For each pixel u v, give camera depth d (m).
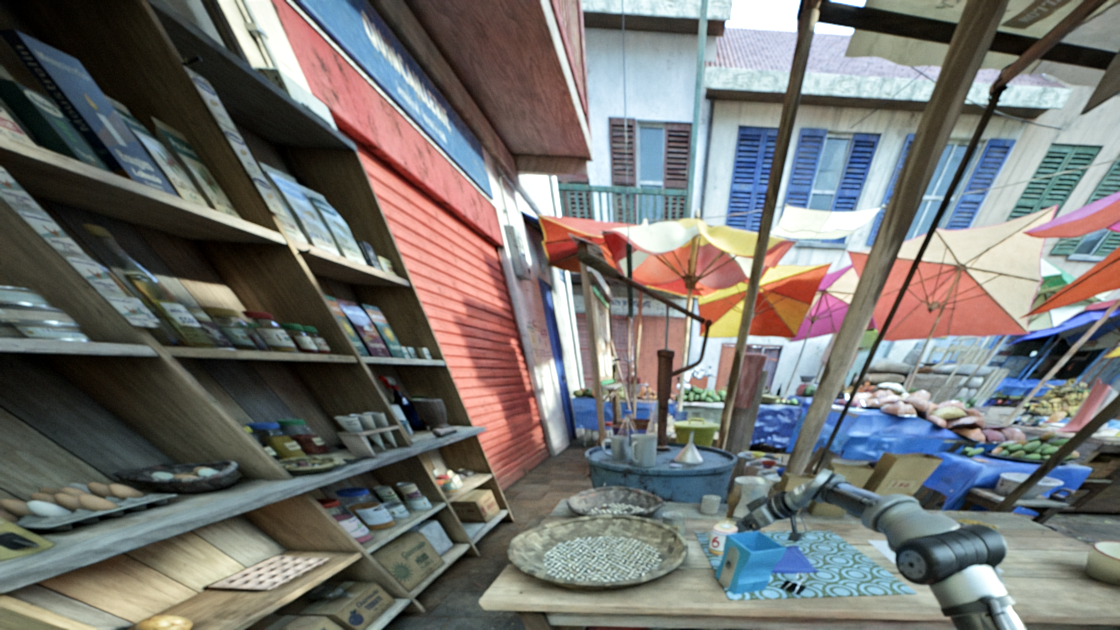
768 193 1.190
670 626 0.649
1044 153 5.045
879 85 4.404
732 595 0.566
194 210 0.759
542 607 0.544
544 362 3.879
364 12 1.442
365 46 1.453
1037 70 1.046
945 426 2.174
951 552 0.322
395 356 1.388
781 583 0.604
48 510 0.648
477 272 2.571
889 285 4.059
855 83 4.394
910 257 3.654
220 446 0.886
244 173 0.846
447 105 1.998
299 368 1.206
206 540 0.999
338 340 1.136
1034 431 2.997
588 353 7.318
